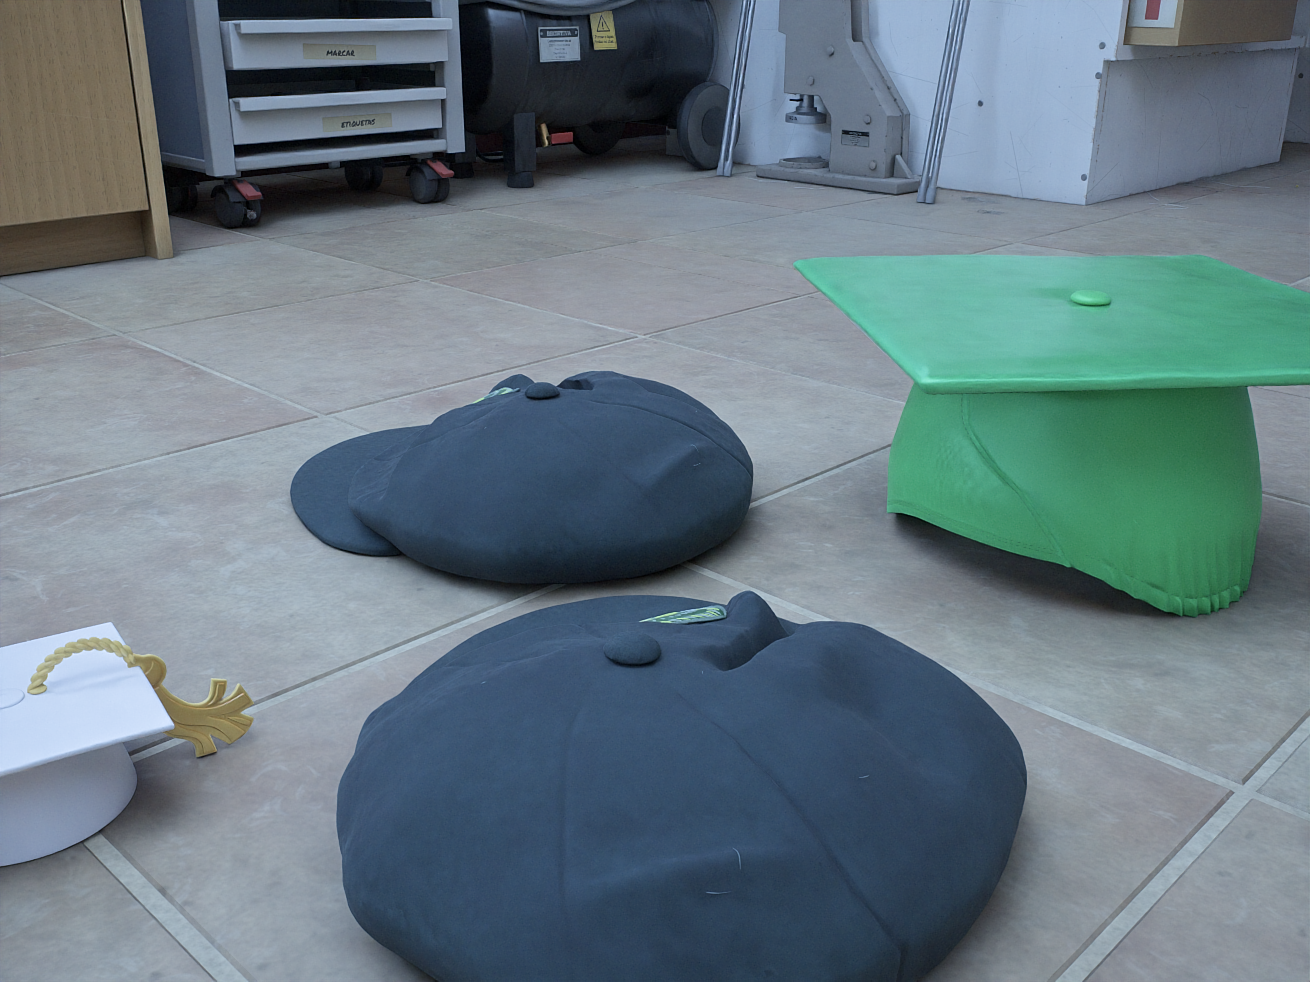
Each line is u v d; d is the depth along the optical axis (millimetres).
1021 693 525
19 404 876
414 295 1196
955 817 374
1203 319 576
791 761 365
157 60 1493
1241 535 585
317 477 727
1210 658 553
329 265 1322
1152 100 1794
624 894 329
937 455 610
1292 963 379
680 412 673
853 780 365
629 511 600
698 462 633
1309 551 660
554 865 339
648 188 1860
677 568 635
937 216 1638
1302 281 1288
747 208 1687
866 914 341
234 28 1418
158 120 1530
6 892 405
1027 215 1650
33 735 415
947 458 604
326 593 606
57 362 975
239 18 1637
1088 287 641
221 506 707
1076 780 467
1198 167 1967
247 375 946
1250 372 506
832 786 361
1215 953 383
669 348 1025
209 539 665
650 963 325
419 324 1093
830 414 868
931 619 585
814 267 687
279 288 1220
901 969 350
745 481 661
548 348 1023
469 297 1190
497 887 342
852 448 804
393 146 1625
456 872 349
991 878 375
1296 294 637
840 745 374
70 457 779
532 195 1780
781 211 1666
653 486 607
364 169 1783
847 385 932
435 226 1543
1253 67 2019
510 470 602
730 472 651
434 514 603
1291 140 2495
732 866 335
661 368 971
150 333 1058
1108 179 1760
